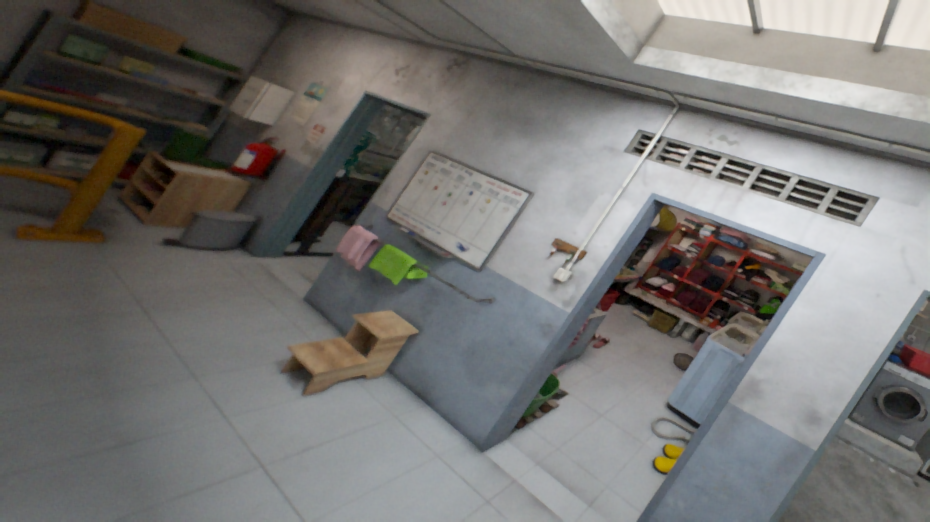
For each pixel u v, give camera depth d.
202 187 2.401
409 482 1.298
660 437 2.109
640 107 1.683
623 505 1.544
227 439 1.213
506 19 1.373
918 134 1.057
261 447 1.228
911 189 1.250
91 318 1.476
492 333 1.664
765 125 1.438
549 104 1.865
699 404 2.352
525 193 1.769
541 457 1.635
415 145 2.127
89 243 1.923
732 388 1.285
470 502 1.309
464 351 1.691
